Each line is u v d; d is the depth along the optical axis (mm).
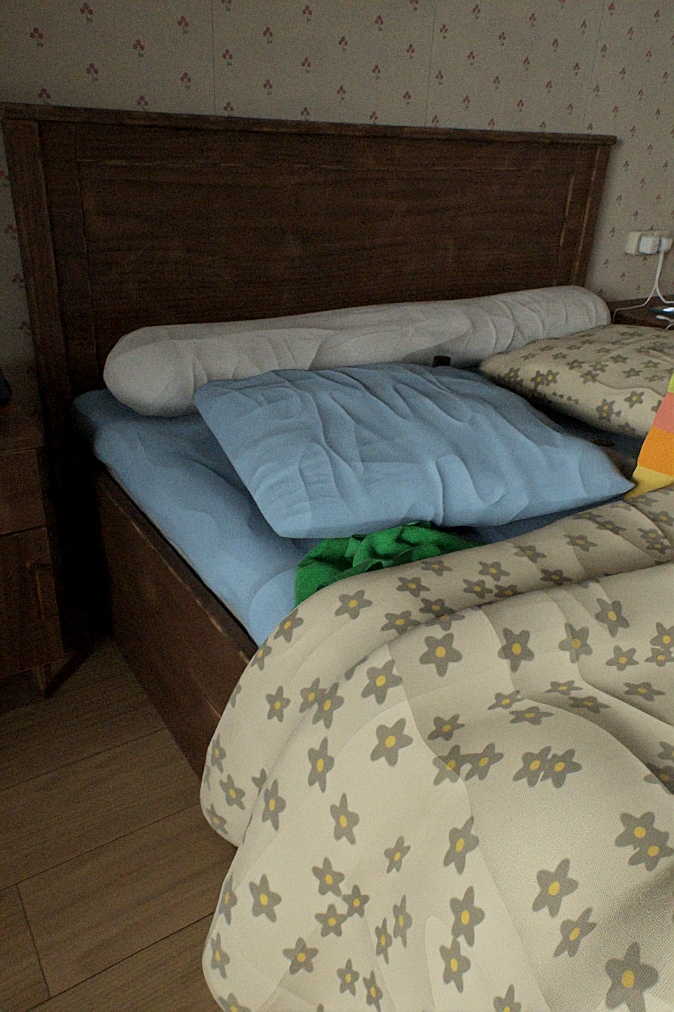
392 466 1031
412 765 627
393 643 701
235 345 1470
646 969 470
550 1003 511
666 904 498
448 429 1114
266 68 1573
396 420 1129
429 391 1233
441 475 1035
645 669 723
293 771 683
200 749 1238
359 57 1670
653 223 2393
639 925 497
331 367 1579
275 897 676
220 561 1033
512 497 1069
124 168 1461
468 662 673
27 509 1264
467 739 645
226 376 1448
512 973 547
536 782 599
